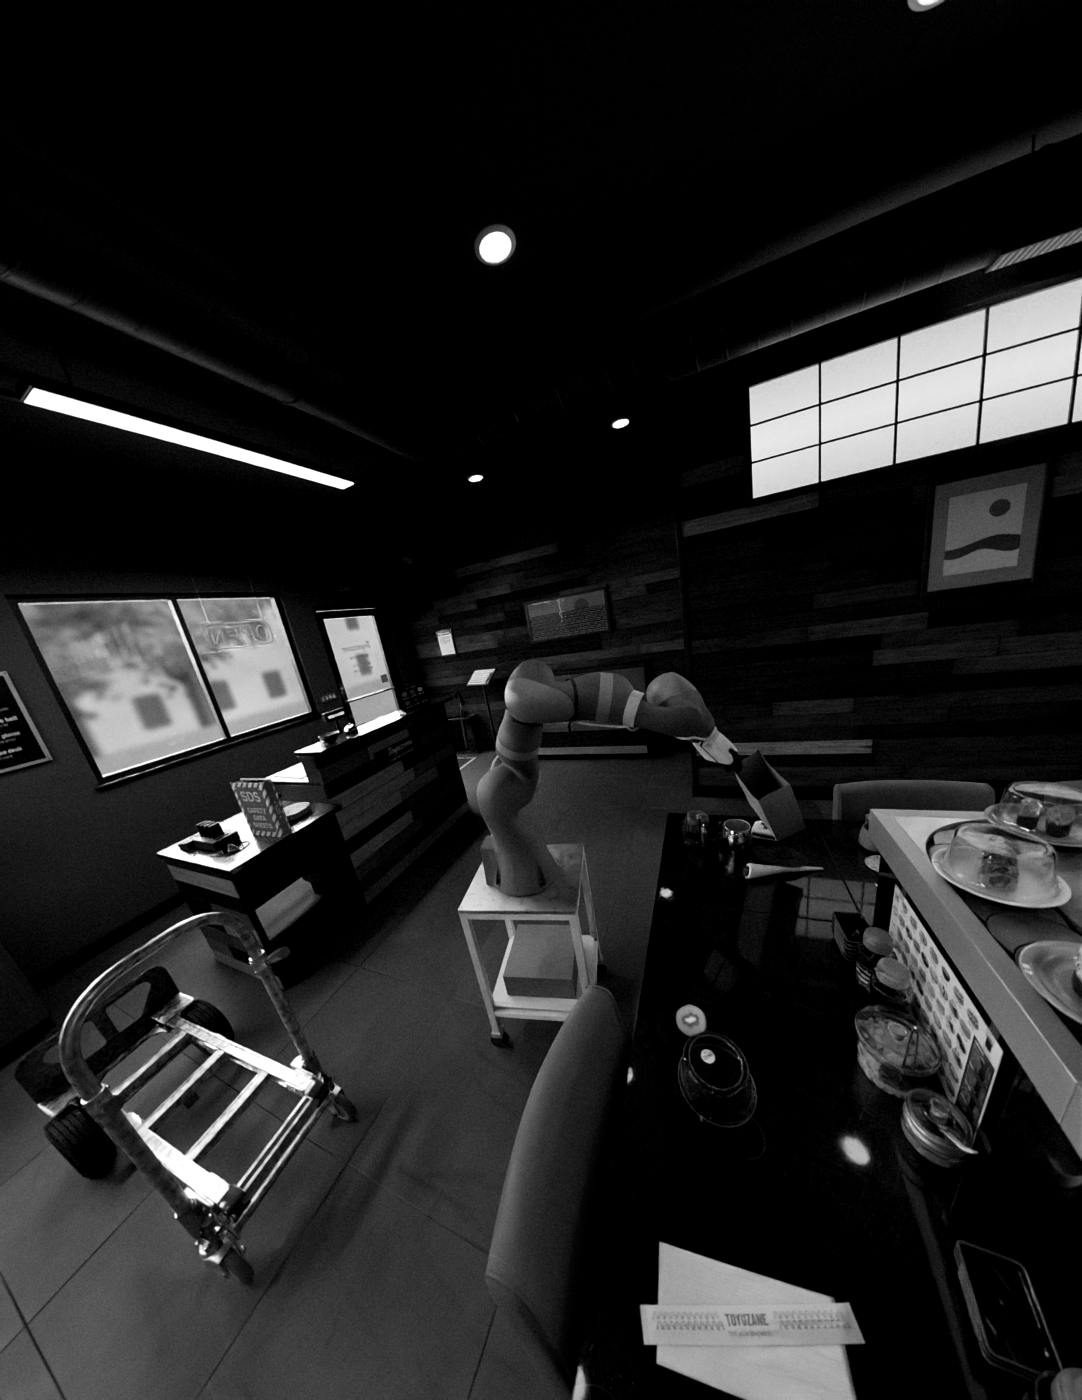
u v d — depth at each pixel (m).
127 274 0.964
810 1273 0.451
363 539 4.518
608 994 0.766
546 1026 1.505
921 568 2.089
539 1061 1.383
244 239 1.189
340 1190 1.114
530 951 1.493
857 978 0.769
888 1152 0.540
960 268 1.369
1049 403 1.693
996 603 2.021
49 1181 1.219
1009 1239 0.440
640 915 1.970
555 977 1.364
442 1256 0.955
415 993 1.747
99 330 1.389
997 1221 0.456
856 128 1.145
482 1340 0.817
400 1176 1.127
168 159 0.951
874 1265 0.446
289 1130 1.066
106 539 2.500
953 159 1.273
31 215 0.800
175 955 2.248
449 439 2.232
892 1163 0.528
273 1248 1.009
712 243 1.504
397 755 2.700
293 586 3.703
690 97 1.017
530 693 0.946
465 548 4.400
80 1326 0.897
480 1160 1.136
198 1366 0.823
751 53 0.936
